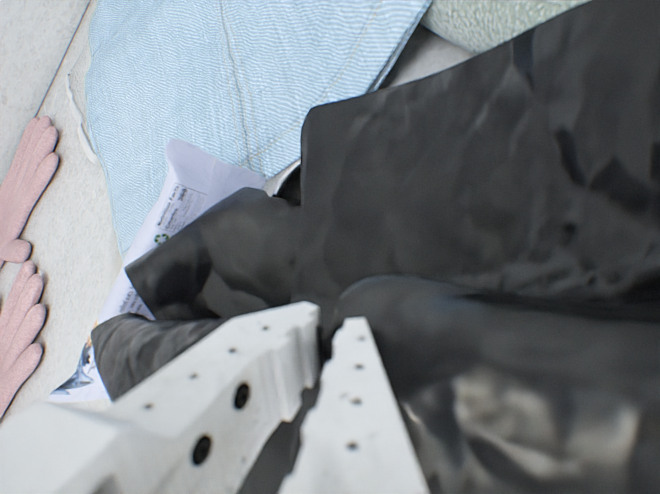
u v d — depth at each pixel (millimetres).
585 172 141
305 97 266
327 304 205
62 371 411
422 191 189
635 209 131
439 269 184
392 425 77
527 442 92
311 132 219
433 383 101
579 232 145
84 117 451
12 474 60
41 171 502
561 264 147
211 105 329
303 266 216
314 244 216
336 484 67
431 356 100
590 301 128
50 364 429
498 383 93
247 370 94
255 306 235
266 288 235
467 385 97
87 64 485
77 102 476
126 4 439
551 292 144
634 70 126
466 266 177
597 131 136
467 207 177
